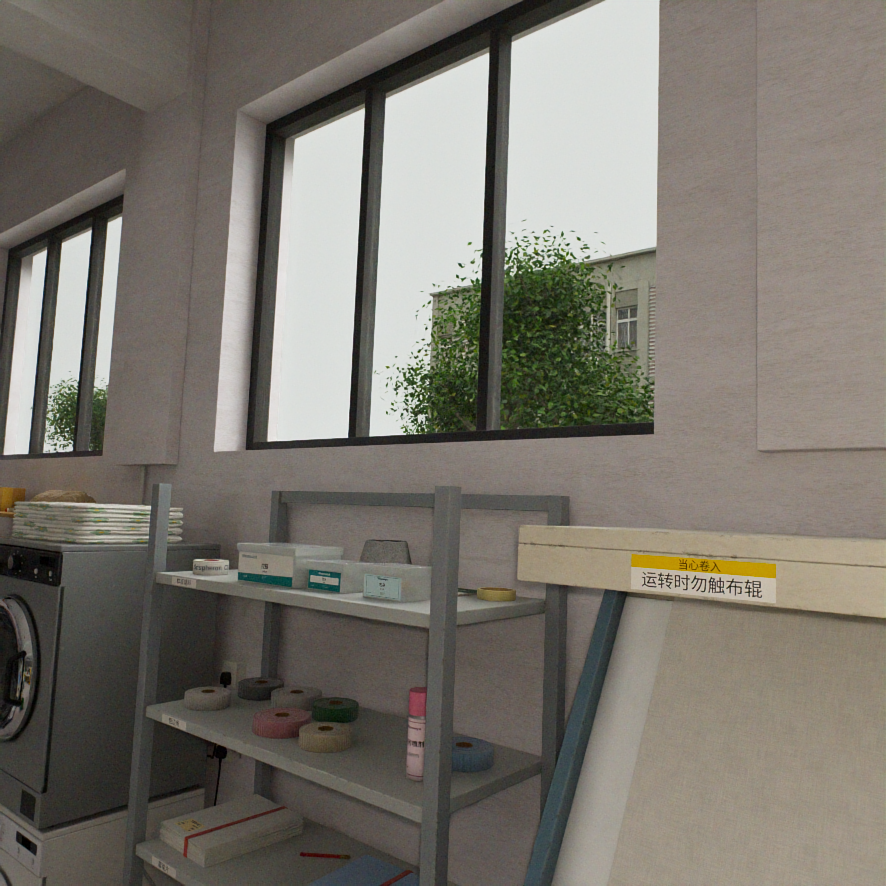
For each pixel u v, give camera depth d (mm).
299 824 2226
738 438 1645
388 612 1595
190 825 2143
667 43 1849
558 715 1802
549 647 1825
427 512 2195
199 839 2058
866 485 1478
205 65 3235
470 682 2037
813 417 1496
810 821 1123
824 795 1133
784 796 1161
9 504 3763
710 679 1330
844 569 920
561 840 1303
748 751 1227
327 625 2417
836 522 1505
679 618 1430
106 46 2948
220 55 3177
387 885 1890
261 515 2691
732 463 1648
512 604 1742
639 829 1246
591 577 1136
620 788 1304
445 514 1509
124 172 3680
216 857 2025
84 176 3920
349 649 2343
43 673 2284
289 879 1953
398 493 2208
